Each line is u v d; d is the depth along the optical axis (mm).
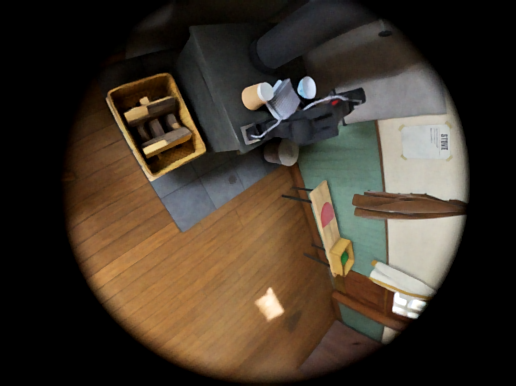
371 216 1236
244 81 773
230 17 1007
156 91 921
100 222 982
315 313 2649
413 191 1160
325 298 2790
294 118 458
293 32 588
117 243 1048
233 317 1669
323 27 522
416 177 1102
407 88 874
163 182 1205
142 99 837
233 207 1577
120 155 1033
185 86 894
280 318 2121
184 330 1357
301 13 536
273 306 2016
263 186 1770
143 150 805
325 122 459
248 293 1763
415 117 943
